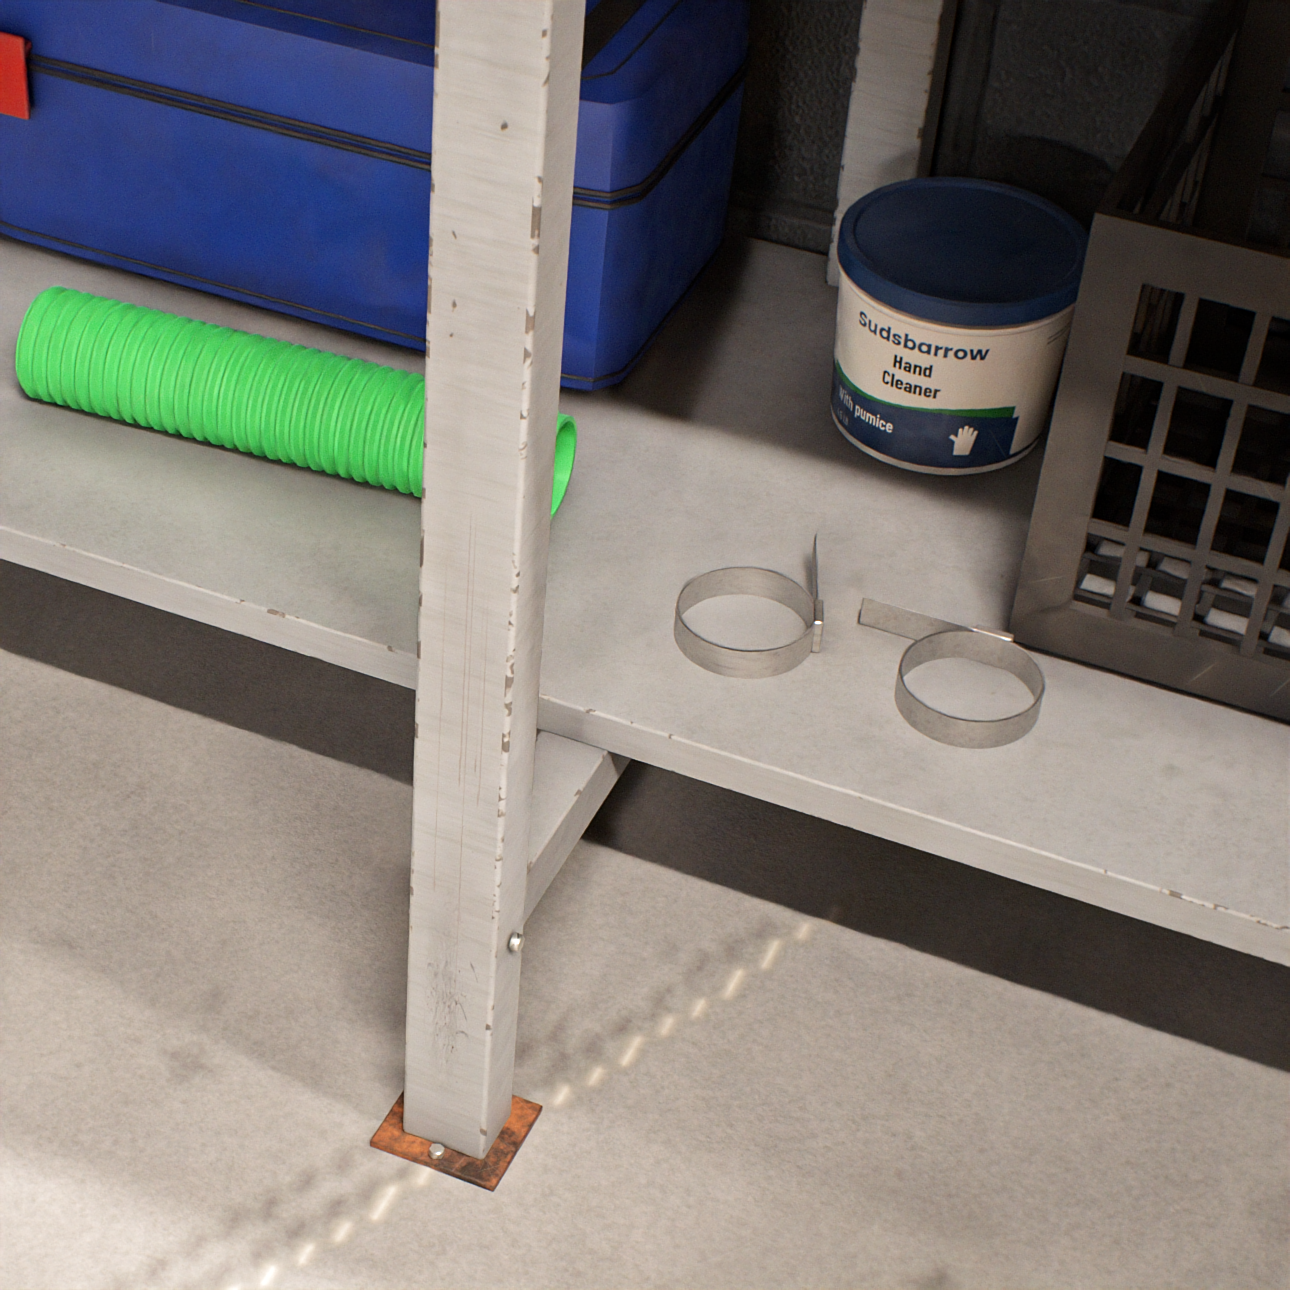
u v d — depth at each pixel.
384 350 1.804
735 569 1.606
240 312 1.835
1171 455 1.730
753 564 1.641
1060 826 1.475
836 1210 1.545
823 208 1.936
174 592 1.626
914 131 1.777
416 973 1.488
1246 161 1.690
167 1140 1.575
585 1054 1.629
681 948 1.695
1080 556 1.526
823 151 1.909
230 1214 1.536
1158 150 1.479
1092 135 1.817
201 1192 1.547
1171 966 1.690
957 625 1.569
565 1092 1.607
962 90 1.837
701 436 1.738
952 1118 1.597
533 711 1.379
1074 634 1.558
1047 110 1.820
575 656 1.575
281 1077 1.612
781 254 1.900
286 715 1.851
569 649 1.579
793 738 1.525
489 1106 1.536
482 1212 1.540
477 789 1.384
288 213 1.762
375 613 1.601
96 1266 1.508
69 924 1.702
